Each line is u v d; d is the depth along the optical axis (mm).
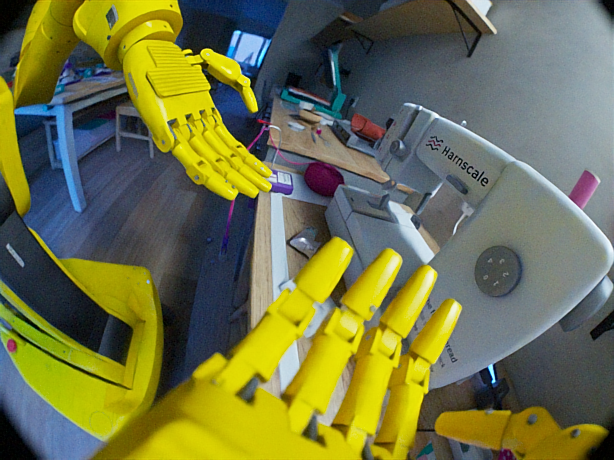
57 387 140
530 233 114
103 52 76
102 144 1348
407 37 876
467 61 521
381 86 1098
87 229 790
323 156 622
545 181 105
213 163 152
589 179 88
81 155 1036
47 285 166
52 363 169
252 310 243
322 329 71
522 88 337
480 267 146
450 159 220
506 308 120
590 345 119
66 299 206
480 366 124
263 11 3799
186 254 1042
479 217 166
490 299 137
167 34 103
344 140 836
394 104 958
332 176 507
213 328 818
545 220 102
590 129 166
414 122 289
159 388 510
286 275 307
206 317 842
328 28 1679
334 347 63
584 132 184
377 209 402
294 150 596
